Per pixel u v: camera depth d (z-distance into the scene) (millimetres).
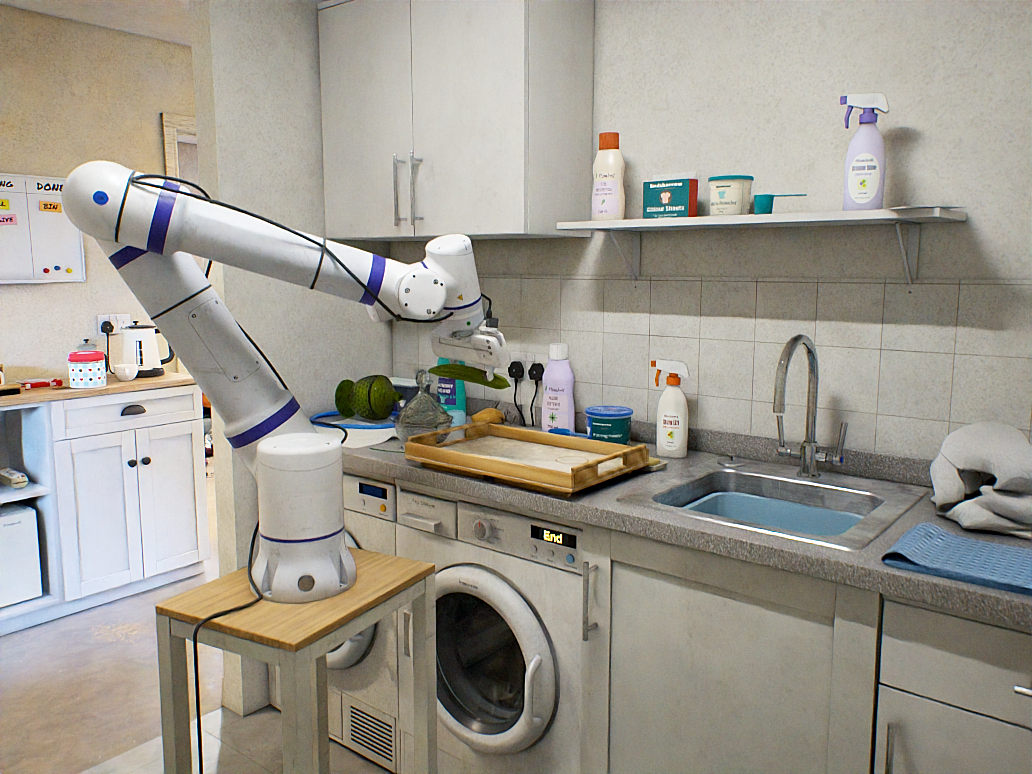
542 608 1886
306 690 1403
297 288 2613
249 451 1673
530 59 2092
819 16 1924
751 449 2121
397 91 2362
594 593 1762
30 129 3450
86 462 3315
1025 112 1697
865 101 1764
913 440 1887
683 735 1671
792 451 1958
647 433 2307
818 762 1500
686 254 2195
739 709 1587
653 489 1833
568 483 1735
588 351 2415
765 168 2039
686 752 1671
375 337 2882
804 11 1944
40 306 3535
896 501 1746
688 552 1610
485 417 2529
